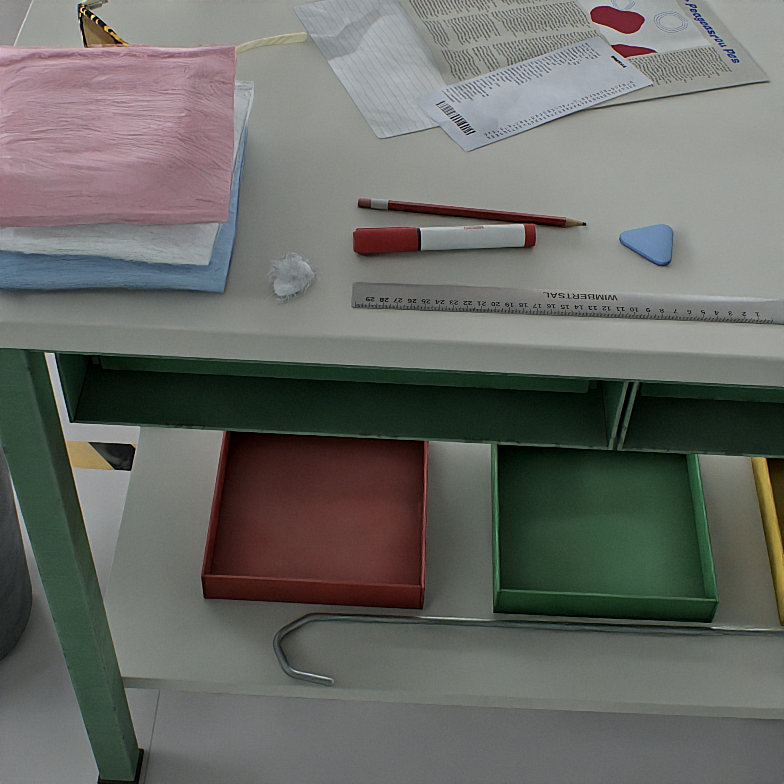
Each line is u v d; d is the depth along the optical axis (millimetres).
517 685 1444
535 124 1094
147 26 1174
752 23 1211
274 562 1536
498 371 945
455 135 1080
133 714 1602
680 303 957
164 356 998
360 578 1526
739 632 1479
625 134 1091
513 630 1490
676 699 1438
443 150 1068
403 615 1499
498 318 942
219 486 1569
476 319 941
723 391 1123
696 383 998
